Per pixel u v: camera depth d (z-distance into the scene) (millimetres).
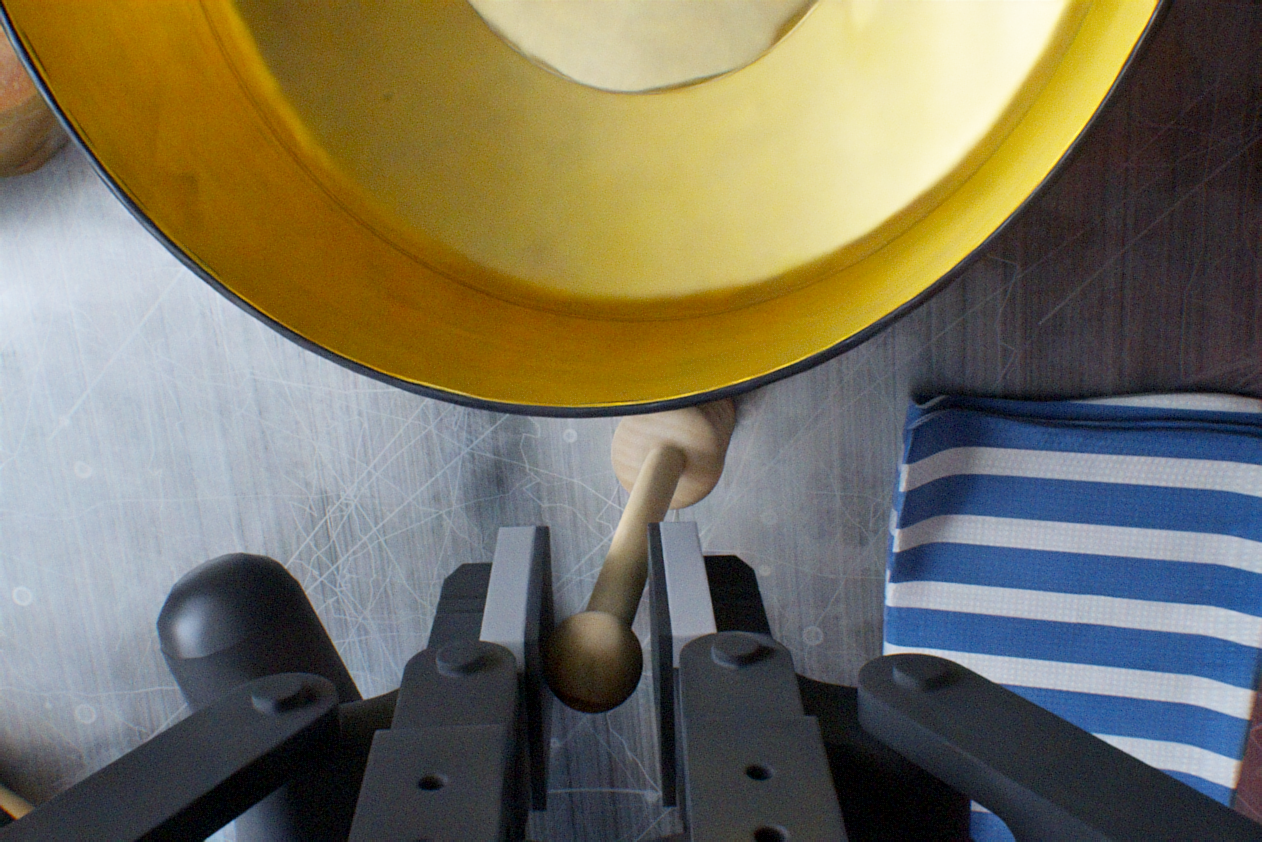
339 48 249
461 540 286
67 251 281
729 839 110
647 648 286
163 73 218
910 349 258
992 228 168
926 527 259
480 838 111
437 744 125
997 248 250
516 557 179
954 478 257
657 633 160
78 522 300
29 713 316
